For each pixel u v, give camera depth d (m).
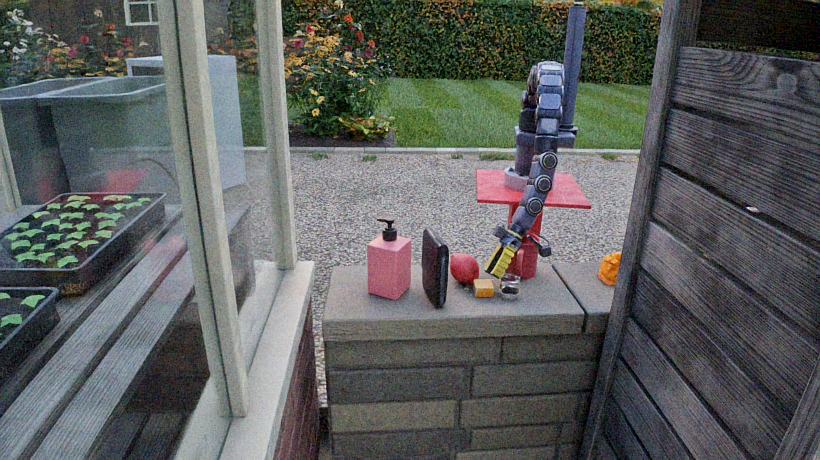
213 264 0.641
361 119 5.021
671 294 0.897
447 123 5.492
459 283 1.198
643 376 0.962
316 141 4.388
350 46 5.094
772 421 0.615
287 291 1.097
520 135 1.499
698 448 0.774
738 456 0.677
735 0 0.846
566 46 1.480
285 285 1.122
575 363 1.174
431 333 1.069
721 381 0.727
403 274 1.122
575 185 1.629
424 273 1.139
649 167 0.918
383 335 1.059
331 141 4.439
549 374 1.176
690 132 0.812
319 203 3.033
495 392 1.180
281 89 1.042
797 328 0.595
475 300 1.125
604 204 3.178
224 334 0.680
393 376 1.131
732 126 0.719
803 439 0.542
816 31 0.879
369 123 4.540
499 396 1.197
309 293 1.149
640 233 0.963
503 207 3.066
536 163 1.152
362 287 1.165
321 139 4.414
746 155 0.679
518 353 1.147
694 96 0.798
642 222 0.955
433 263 1.059
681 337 0.838
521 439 1.246
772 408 0.617
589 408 1.227
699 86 0.783
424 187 3.402
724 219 0.729
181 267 0.767
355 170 3.748
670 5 0.830
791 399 0.584
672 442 0.851
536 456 1.278
